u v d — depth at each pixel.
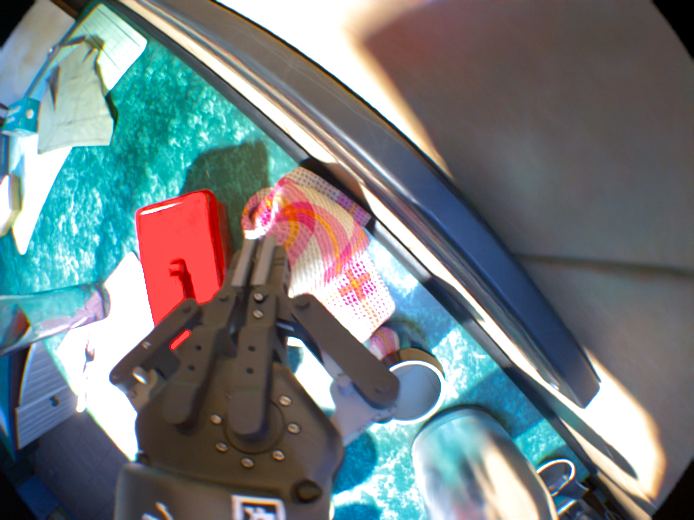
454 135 0.070
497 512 0.160
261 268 0.146
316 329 0.117
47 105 0.322
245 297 0.143
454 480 0.222
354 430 0.093
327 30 0.068
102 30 0.329
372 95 0.087
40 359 0.526
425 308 0.341
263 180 0.339
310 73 0.092
